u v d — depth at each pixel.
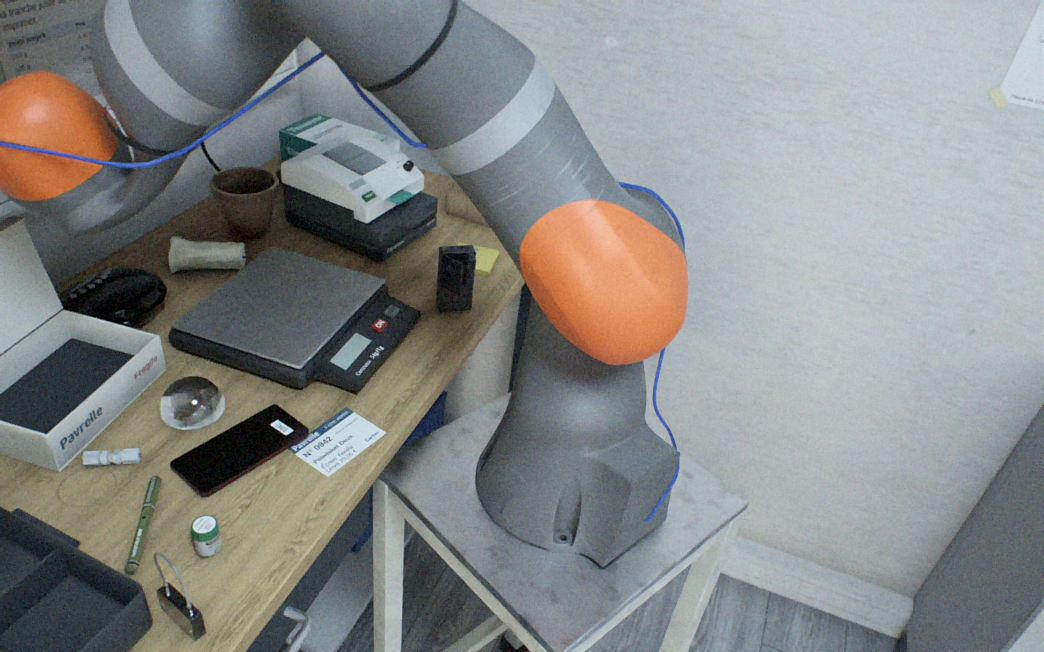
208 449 1.000
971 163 1.367
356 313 1.212
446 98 0.691
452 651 1.584
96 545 0.883
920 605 1.861
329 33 0.623
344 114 1.780
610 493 0.966
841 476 1.815
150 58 0.690
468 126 0.717
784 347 1.691
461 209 1.542
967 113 1.329
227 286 1.215
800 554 1.987
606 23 1.465
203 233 1.412
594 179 0.765
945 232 1.444
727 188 1.549
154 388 1.089
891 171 1.422
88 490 0.941
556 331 0.960
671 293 0.803
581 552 1.019
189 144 0.792
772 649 1.901
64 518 0.907
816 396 1.727
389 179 1.408
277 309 1.183
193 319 1.143
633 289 0.778
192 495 0.952
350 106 1.763
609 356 0.826
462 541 1.020
